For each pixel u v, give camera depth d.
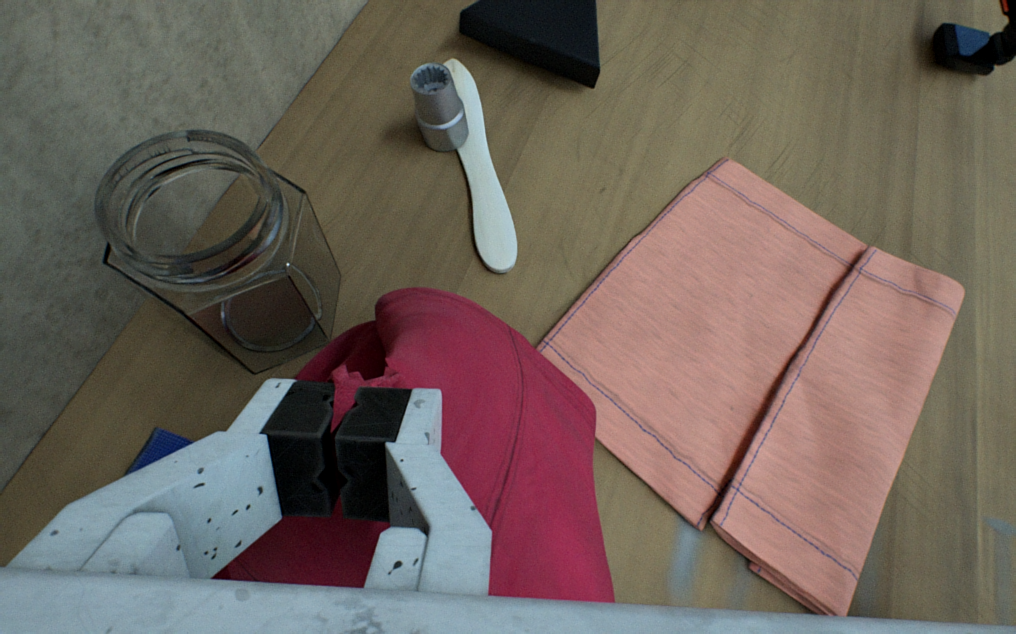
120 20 0.212
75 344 0.249
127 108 0.229
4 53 0.178
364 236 0.307
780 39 0.413
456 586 0.059
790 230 0.335
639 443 0.271
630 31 0.399
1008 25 0.409
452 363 0.139
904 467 0.287
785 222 0.337
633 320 0.299
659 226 0.326
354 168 0.325
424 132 0.323
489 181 0.324
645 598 0.248
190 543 0.074
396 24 0.376
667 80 0.383
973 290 0.338
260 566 0.142
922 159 0.378
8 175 0.193
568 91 0.369
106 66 0.213
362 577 0.113
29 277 0.215
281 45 0.311
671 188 0.345
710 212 0.334
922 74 0.415
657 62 0.389
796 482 0.265
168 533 0.063
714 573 0.255
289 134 0.330
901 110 0.396
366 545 0.104
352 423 0.085
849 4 0.440
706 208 0.334
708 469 0.270
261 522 0.085
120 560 0.059
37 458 0.244
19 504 0.236
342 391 0.090
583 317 0.296
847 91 0.398
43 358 0.235
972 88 0.414
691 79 0.386
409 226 0.313
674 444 0.273
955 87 0.413
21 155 0.195
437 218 0.317
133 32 0.219
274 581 0.139
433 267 0.304
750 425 0.281
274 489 0.085
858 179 0.365
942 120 0.397
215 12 0.256
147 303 0.278
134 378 0.263
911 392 0.286
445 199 0.323
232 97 0.288
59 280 0.228
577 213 0.329
